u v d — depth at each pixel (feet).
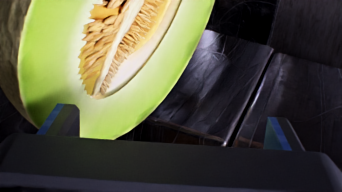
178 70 1.169
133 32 0.974
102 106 1.000
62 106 0.725
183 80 1.709
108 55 0.943
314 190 0.469
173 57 1.128
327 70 2.020
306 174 0.492
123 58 1.005
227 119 1.517
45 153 0.500
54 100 0.884
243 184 0.472
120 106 1.049
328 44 2.663
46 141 0.520
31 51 0.792
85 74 0.925
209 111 1.543
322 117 1.634
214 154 0.517
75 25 0.844
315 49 2.690
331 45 2.660
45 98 0.863
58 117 0.683
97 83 0.953
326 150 1.447
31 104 0.843
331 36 2.646
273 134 0.691
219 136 1.422
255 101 1.662
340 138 1.526
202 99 1.607
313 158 0.520
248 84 1.768
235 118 1.534
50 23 0.797
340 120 1.636
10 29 0.775
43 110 0.872
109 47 0.941
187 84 1.686
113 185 0.464
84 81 0.932
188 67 1.812
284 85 1.813
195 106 1.557
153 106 1.151
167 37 1.075
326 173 0.495
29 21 0.762
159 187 0.465
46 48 0.814
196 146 0.529
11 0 0.772
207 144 1.422
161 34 1.070
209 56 1.938
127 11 0.930
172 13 1.068
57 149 0.508
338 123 1.614
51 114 0.692
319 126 1.574
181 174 0.482
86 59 0.909
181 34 1.113
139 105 1.104
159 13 1.045
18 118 1.158
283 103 1.679
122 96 1.039
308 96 1.763
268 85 1.789
